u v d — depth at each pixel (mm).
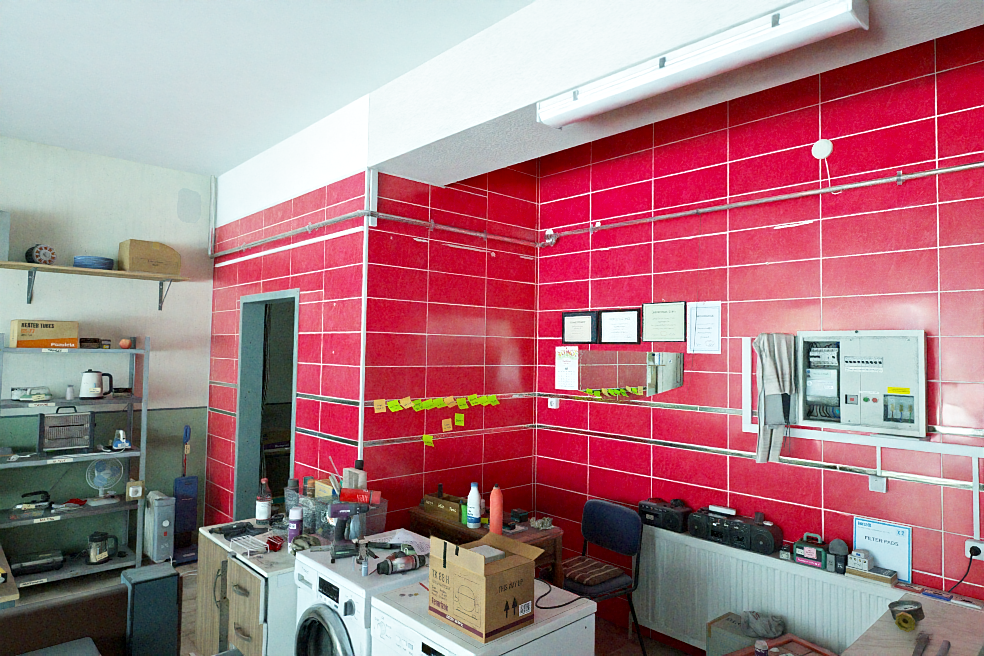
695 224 3703
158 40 3066
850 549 3019
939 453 2773
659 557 3629
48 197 4702
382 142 3524
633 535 3546
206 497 5402
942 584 2745
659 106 2668
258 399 5029
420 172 3723
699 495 3612
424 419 3883
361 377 3582
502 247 4384
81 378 4822
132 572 422
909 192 2900
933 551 2774
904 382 2800
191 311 5386
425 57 3200
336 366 3807
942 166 2809
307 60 3254
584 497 4230
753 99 3472
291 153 4414
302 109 3926
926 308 2832
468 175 3771
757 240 3422
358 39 3024
